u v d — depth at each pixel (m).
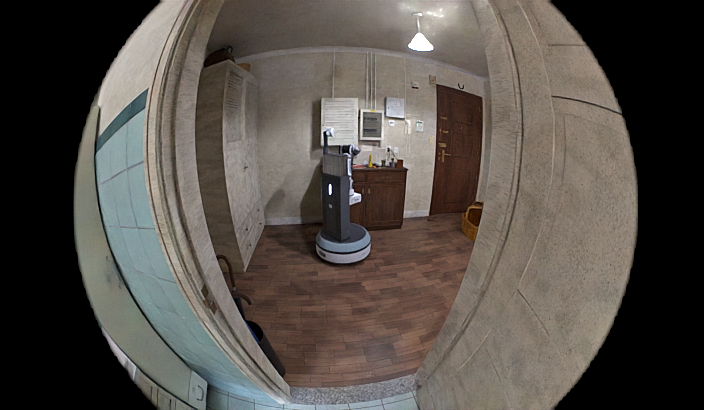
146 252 0.303
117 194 0.225
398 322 1.500
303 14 1.243
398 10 1.178
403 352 1.211
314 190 3.053
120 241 0.264
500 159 0.501
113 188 0.213
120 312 0.186
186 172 0.367
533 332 0.253
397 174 2.742
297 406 0.738
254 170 2.573
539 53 0.175
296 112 2.622
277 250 2.466
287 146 2.768
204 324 0.400
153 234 0.296
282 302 1.673
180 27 0.134
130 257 0.291
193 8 0.120
